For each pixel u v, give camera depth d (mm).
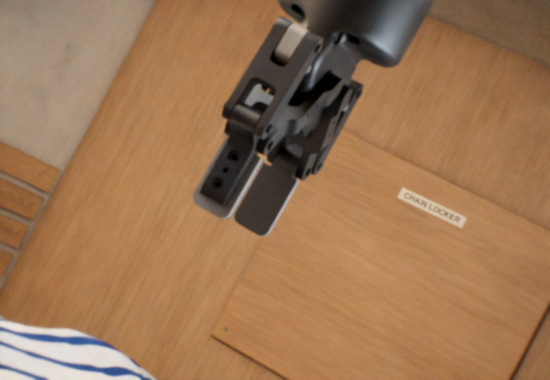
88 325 2789
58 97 2815
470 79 2616
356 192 2636
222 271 2711
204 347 2692
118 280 2786
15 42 2713
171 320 2728
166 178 2795
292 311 2631
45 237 2864
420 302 2549
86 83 2846
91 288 2803
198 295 2719
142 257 2778
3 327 1533
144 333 2742
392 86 2667
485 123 2588
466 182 2578
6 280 2876
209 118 2789
